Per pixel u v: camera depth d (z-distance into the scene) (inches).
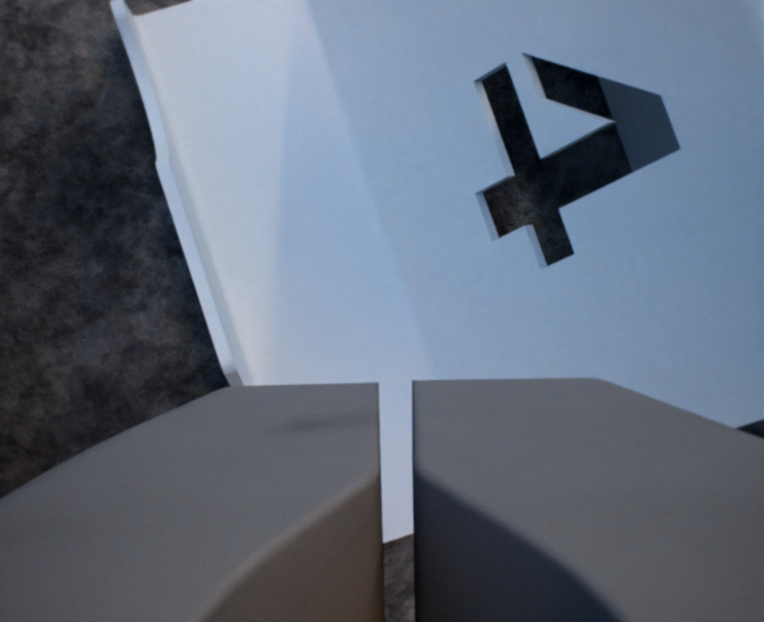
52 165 10.56
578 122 9.33
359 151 10.64
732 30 8.52
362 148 10.62
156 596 2.87
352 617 3.56
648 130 10.52
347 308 10.48
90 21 10.75
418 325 10.49
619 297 9.30
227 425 4.05
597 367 9.49
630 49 9.00
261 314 10.42
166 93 10.61
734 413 8.86
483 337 10.10
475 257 10.05
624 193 9.17
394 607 10.27
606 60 9.13
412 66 10.20
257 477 3.57
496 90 10.93
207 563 3.01
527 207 10.81
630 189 9.14
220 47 10.70
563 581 2.99
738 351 8.78
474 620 3.43
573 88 10.98
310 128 10.66
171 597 2.86
